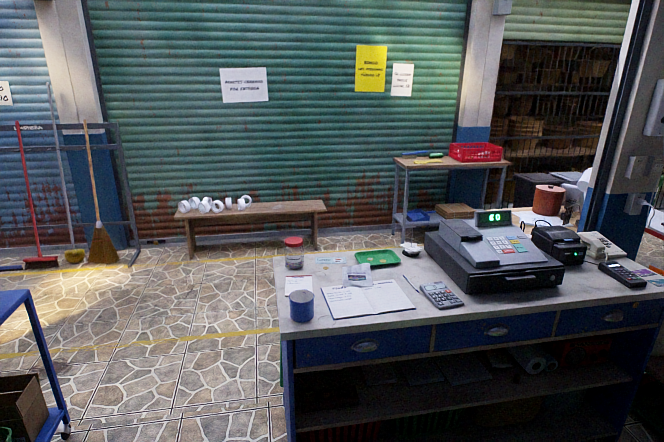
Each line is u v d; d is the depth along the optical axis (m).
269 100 3.821
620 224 2.176
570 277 1.655
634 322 1.627
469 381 1.754
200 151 3.863
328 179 4.202
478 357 1.917
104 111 3.570
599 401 1.986
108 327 2.776
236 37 3.565
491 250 1.577
